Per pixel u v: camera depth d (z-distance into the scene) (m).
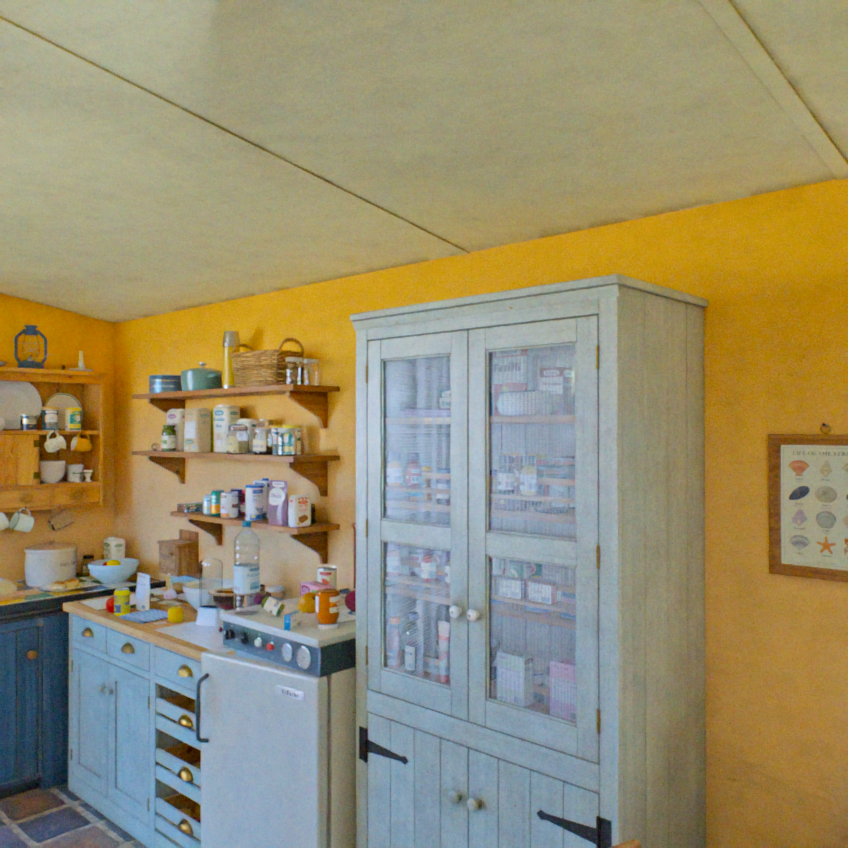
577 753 1.898
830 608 1.958
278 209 2.552
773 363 2.055
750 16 1.401
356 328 2.441
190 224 2.781
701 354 2.163
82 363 4.284
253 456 3.221
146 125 2.069
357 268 3.071
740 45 1.475
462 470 2.148
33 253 3.346
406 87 1.752
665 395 2.005
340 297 3.225
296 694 2.423
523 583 2.021
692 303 2.107
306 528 3.090
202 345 3.936
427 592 2.392
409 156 2.082
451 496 2.179
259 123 1.991
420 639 2.266
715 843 2.153
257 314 3.619
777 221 2.050
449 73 1.680
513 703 2.061
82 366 4.287
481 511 2.102
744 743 2.101
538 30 1.504
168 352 4.163
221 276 3.383
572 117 1.801
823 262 1.974
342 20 1.539
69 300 4.129
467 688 2.132
